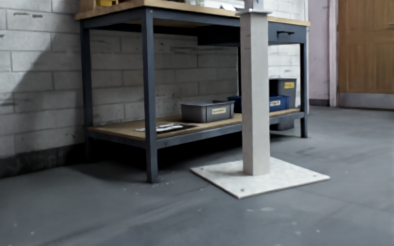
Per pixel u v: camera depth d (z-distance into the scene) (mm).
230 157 2289
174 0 2045
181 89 2846
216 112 2325
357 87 4601
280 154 2339
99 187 1760
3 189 1762
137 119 2562
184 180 1840
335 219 1336
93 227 1313
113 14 1953
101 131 2096
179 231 1266
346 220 1325
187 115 2323
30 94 2050
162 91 2714
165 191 1682
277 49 3766
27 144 2045
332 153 2335
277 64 3771
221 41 2575
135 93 2546
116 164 2181
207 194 1630
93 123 2329
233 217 1374
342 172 1918
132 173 1985
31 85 2053
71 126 2226
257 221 1334
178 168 2064
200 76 2990
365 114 4119
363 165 2042
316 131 3126
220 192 1652
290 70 3948
